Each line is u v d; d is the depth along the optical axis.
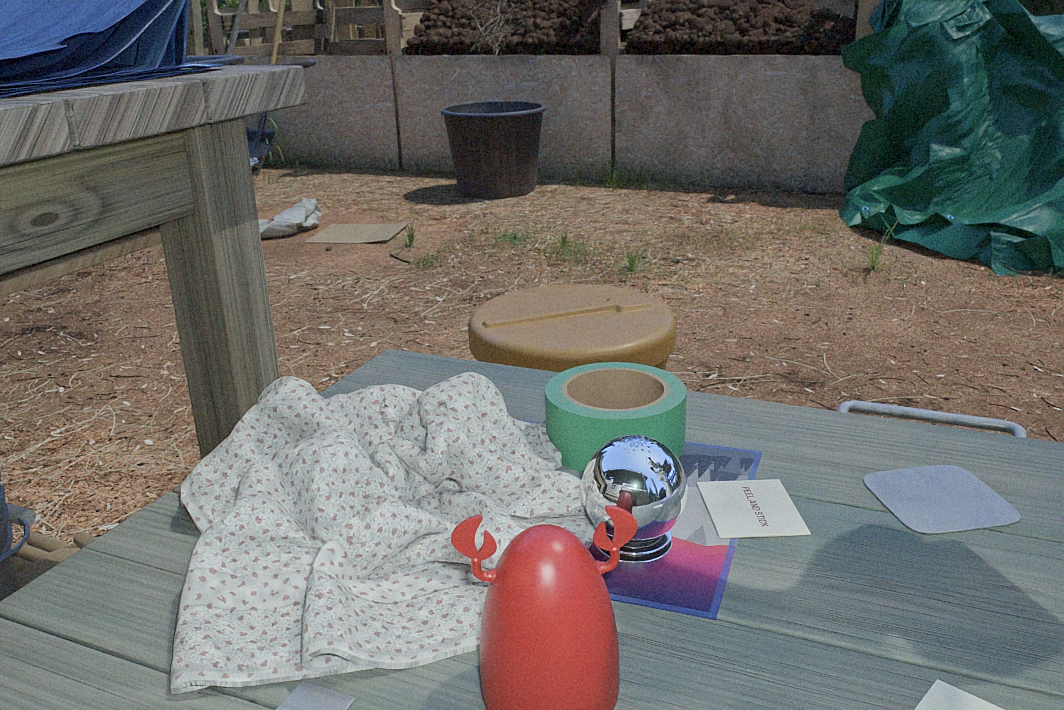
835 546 0.597
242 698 0.489
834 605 0.541
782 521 0.624
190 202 0.887
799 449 0.722
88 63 0.776
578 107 4.603
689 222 3.803
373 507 0.579
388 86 4.990
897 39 3.796
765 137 4.292
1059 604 0.535
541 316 1.559
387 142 5.111
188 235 0.912
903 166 3.876
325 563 0.530
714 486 0.668
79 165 0.767
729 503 0.646
